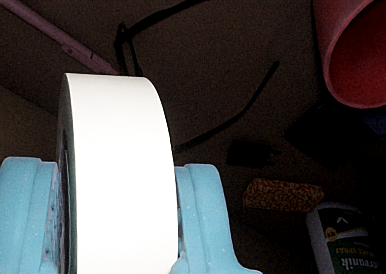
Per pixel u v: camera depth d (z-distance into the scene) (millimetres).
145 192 78
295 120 510
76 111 80
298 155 557
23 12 358
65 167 106
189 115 480
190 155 527
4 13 367
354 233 619
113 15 382
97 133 79
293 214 655
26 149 405
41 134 427
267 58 440
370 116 501
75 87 85
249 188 579
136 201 77
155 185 79
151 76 435
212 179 88
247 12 399
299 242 719
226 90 462
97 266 73
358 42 383
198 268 73
